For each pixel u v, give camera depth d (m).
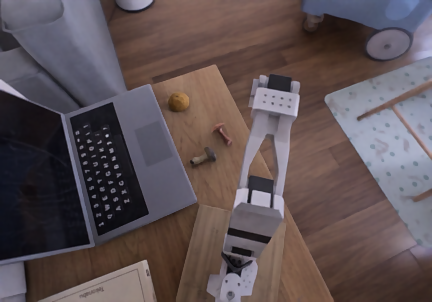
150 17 1.726
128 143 0.528
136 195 0.486
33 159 0.420
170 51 1.608
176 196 0.486
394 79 1.524
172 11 1.748
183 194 0.487
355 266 1.130
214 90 0.598
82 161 0.511
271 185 0.264
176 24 1.700
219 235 0.464
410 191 1.260
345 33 1.670
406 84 1.510
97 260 0.456
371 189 1.265
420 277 1.114
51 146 0.472
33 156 0.423
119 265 0.453
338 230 1.189
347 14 1.407
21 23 0.701
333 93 1.484
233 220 0.260
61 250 0.385
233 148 0.541
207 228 0.469
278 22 1.707
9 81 0.812
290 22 1.708
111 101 0.568
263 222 0.249
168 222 0.483
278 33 1.669
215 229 0.469
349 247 1.160
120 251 0.462
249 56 1.592
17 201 0.359
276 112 0.274
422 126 1.401
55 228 0.394
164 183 0.496
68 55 0.813
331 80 1.522
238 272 0.383
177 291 0.438
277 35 1.662
